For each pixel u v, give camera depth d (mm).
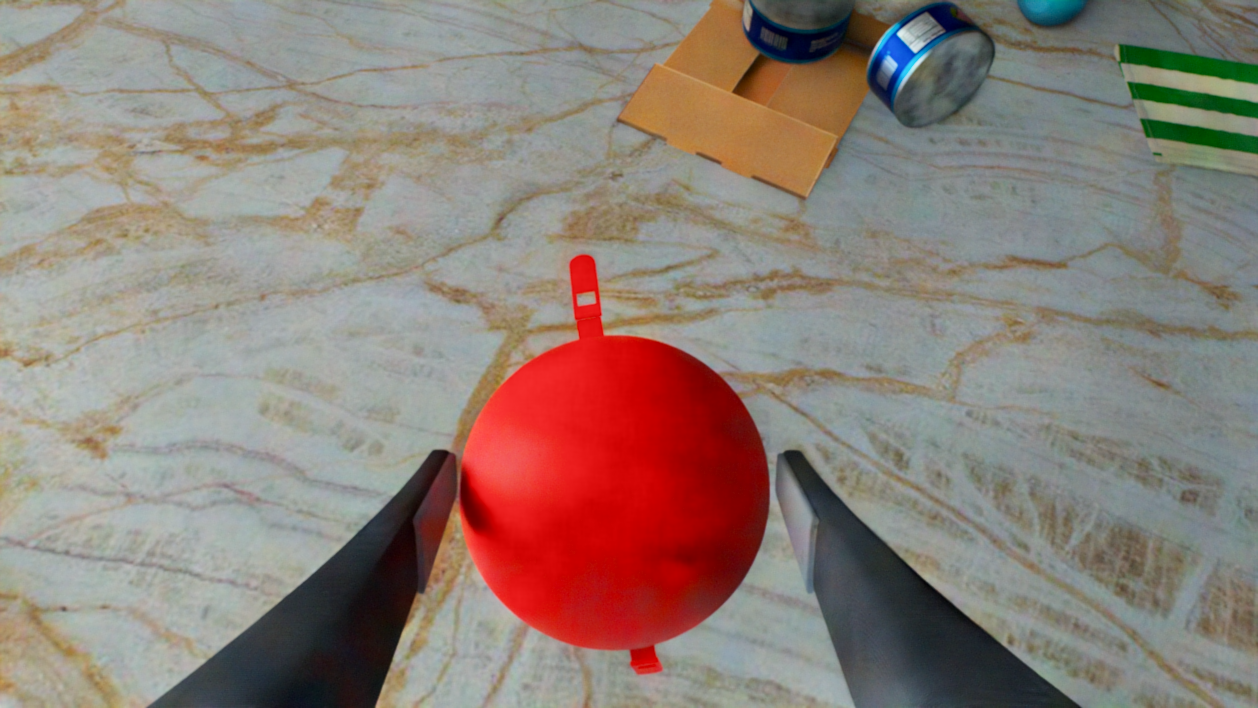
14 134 618
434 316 564
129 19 699
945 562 501
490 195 628
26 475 477
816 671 459
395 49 709
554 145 663
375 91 678
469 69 704
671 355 171
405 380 535
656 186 649
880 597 114
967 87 707
